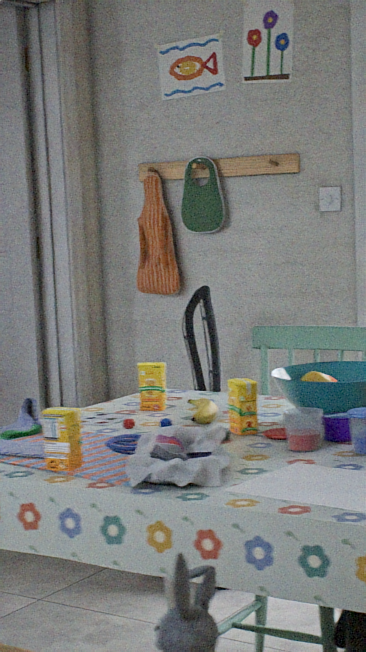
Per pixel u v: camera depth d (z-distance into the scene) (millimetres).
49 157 4506
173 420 2386
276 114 4167
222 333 4411
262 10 4147
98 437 2223
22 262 4588
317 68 4054
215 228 4321
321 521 1607
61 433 1936
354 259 4062
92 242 4639
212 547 1713
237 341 4377
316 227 4131
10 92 4514
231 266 4352
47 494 1890
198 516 1724
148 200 4455
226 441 2155
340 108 4023
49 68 4452
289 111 4136
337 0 3982
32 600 3524
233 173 4276
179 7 4342
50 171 4512
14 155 4542
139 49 4467
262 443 2124
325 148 4074
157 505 1766
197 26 4308
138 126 4513
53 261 4555
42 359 4640
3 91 4532
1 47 4510
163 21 4390
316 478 1838
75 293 4534
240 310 4353
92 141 4621
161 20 4394
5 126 4548
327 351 4166
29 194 4546
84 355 4586
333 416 2125
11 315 4655
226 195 4326
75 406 4587
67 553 1877
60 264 4541
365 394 2192
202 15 4290
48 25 4429
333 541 1599
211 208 4319
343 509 1654
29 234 4553
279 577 1650
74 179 4504
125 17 4485
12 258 4613
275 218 4220
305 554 1626
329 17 4006
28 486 1913
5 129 4550
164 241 4431
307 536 1622
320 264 4140
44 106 4485
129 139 4545
